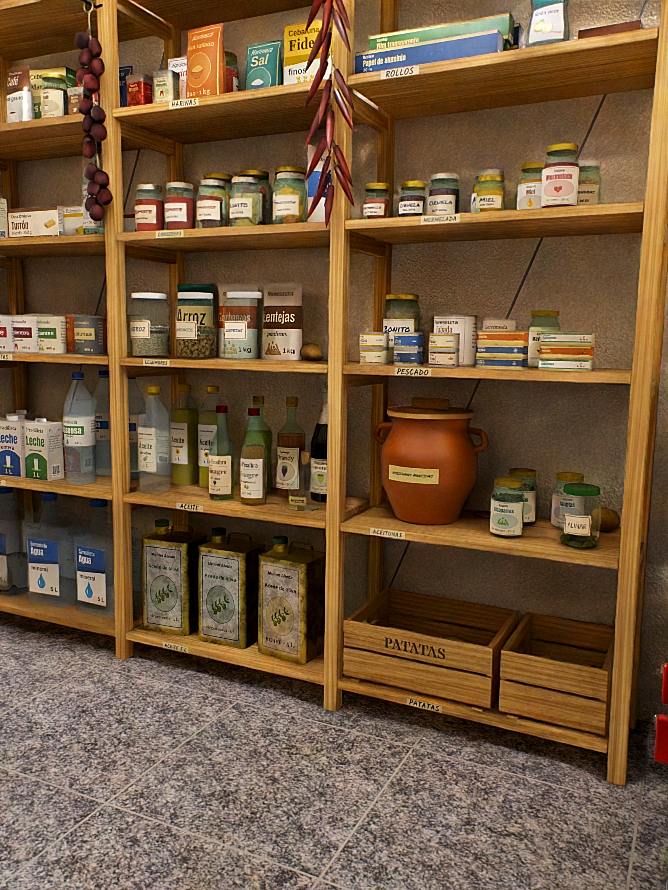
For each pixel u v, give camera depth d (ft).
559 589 6.255
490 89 5.529
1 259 8.097
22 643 7.401
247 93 5.820
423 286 6.455
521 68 5.103
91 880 4.246
